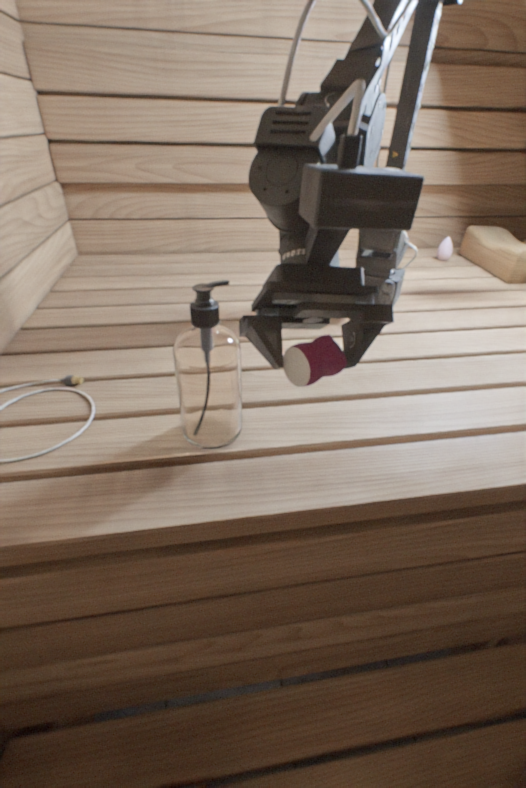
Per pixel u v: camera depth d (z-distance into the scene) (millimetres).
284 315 372
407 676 658
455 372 621
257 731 594
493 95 1014
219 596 462
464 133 1055
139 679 558
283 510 393
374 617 555
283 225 329
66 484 413
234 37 890
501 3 932
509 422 519
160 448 462
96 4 824
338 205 232
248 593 466
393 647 635
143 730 591
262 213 1118
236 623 497
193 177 1011
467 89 997
